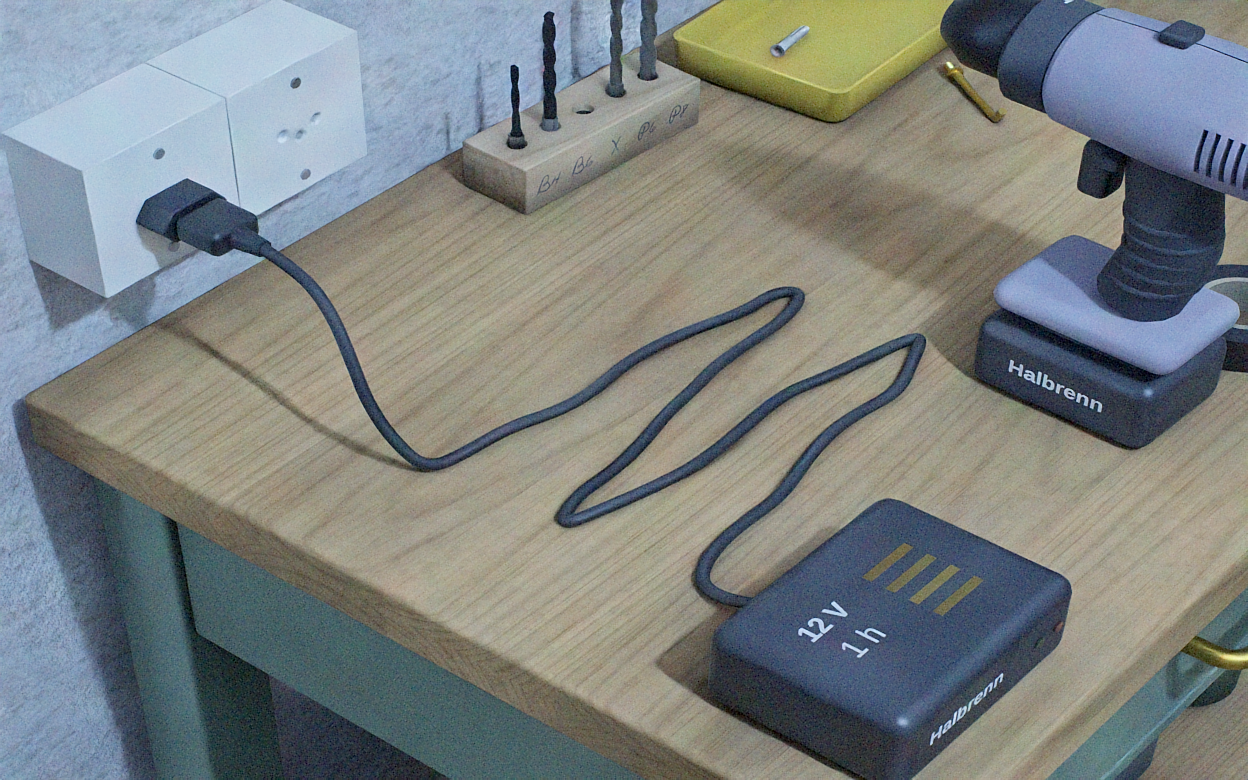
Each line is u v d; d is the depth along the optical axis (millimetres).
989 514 1016
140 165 1002
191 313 1118
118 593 1172
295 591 1070
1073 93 952
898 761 882
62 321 1086
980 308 1124
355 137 1100
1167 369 1008
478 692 1025
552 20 1141
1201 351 1041
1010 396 1075
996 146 1228
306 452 1044
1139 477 1034
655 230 1170
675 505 1019
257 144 1051
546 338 1105
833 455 1044
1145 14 1328
